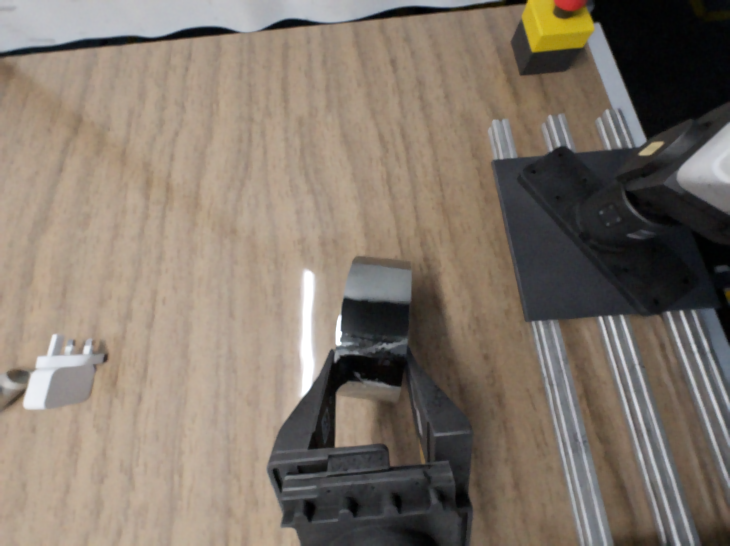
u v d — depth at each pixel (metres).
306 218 0.333
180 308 0.310
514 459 0.257
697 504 0.242
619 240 0.247
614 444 0.256
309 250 0.322
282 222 0.333
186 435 0.275
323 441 0.153
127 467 0.270
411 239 0.319
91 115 0.391
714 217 0.165
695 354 0.256
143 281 0.321
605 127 0.337
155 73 0.407
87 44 1.463
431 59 0.389
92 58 0.421
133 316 0.310
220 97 0.389
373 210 0.331
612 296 0.266
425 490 0.116
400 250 0.316
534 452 0.258
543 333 0.266
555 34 0.323
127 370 0.295
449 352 0.285
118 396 0.288
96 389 0.291
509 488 0.251
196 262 0.324
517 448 0.259
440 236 0.319
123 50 0.422
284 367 0.288
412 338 0.290
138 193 0.353
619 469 0.251
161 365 0.295
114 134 0.380
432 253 0.314
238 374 0.288
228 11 0.397
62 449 0.277
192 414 0.280
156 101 0.392
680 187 0.155
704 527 0.237
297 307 0.304
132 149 0.372
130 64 0.414
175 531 0.254
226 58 0.408
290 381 0.284
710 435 0.249
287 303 0.306
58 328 0.311
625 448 0.255
